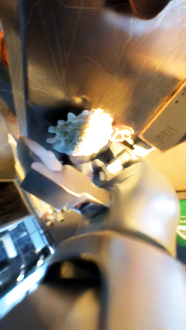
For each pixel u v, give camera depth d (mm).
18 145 80
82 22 71
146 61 121
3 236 2855
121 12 75
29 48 70
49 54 77
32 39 67
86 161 357
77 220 1824
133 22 84
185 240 599
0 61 353
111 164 332
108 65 105
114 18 76
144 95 178
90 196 59
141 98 181
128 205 51
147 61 122
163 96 211
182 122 242
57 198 60
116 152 154
